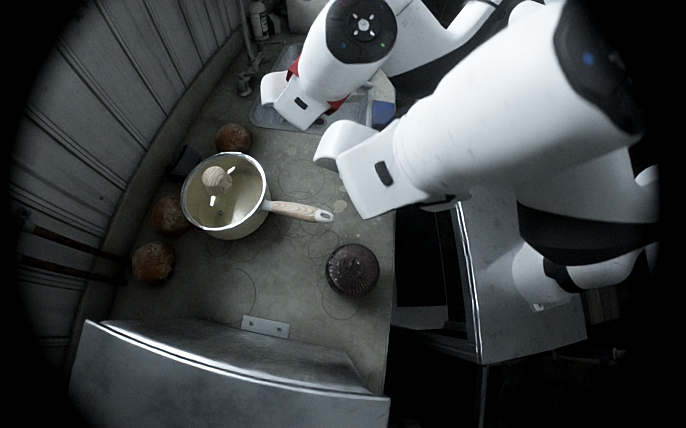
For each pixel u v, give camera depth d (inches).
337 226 20.35
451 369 44.94
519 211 6.70
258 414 6.75
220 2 23.45
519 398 27.94
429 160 5.97
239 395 6.97
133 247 18.19
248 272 18.21
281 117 35.34
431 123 5.31
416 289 43.00
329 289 18.07
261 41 27.53
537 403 24.37
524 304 17.64
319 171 22.63
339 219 20.64
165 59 18.32
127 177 17.34
